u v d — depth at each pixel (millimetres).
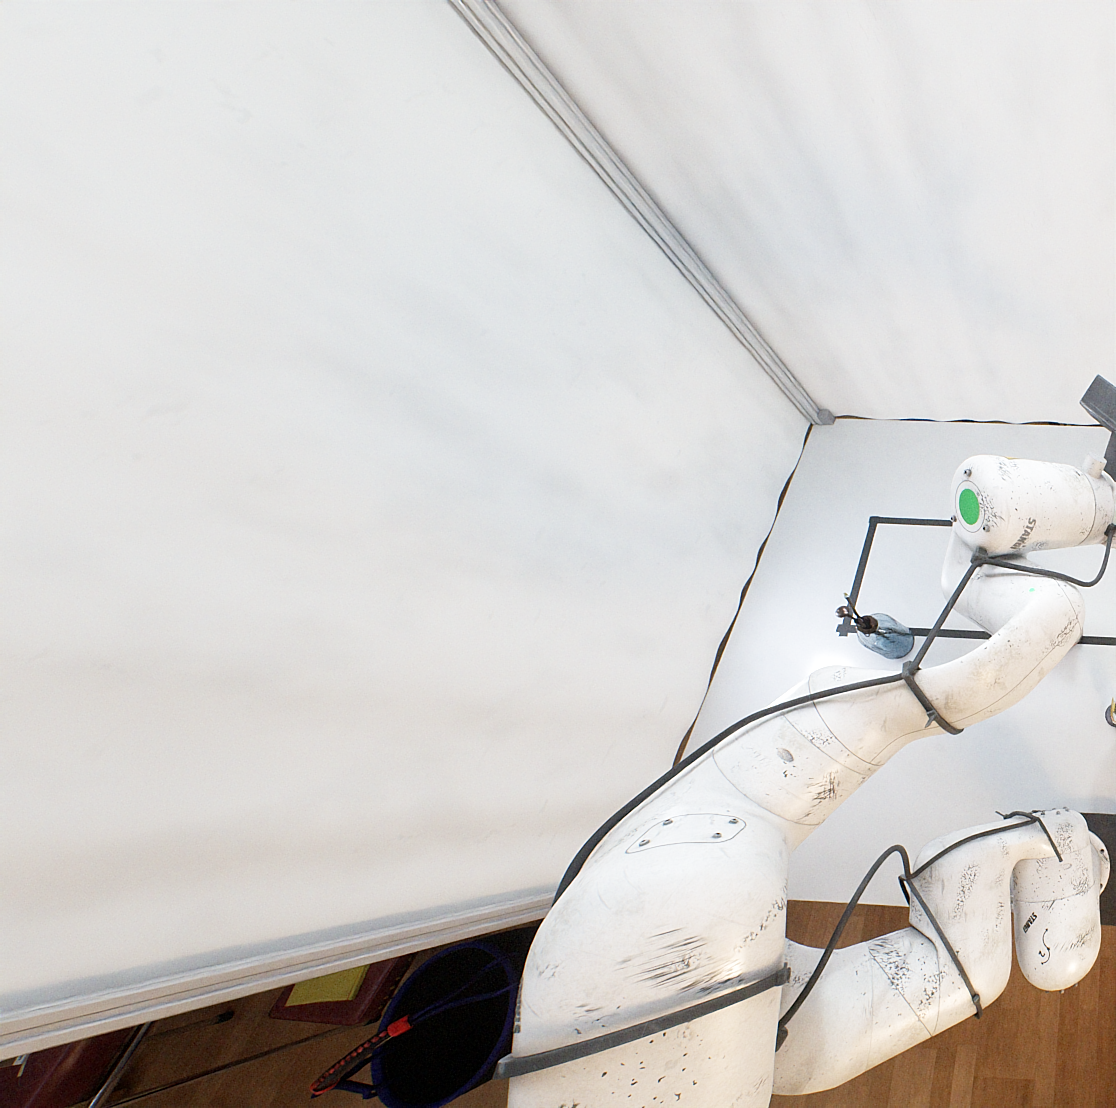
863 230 697
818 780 243
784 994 281
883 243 716
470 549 519
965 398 1015
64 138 313
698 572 807
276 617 398
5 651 301
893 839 728
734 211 682
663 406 733
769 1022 197
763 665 843
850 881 705
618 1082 159
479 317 515
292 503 407
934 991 315
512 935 1175
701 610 811
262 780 398
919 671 253
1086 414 1040
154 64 339
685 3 496
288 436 401
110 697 335
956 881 350
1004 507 269
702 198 672
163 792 356
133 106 332
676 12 501
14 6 296
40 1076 867
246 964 378
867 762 263
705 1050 176
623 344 669
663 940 164
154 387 344
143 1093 956
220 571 374
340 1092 1200
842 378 973
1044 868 412
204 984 359
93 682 329
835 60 531
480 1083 1057
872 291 788
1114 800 749
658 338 712
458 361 504
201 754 371
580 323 616
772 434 953
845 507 981
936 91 548
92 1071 905
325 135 416
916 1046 1231
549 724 600
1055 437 1056
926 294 792
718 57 533
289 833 409
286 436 400
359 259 433
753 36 513
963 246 711
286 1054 1231
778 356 926
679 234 716
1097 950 418
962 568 316
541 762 595
